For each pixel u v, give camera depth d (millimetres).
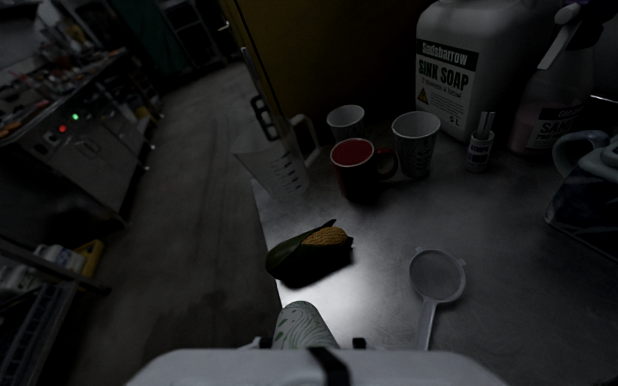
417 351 160
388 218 437
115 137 2405
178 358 151
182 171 2461
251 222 1708
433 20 439
